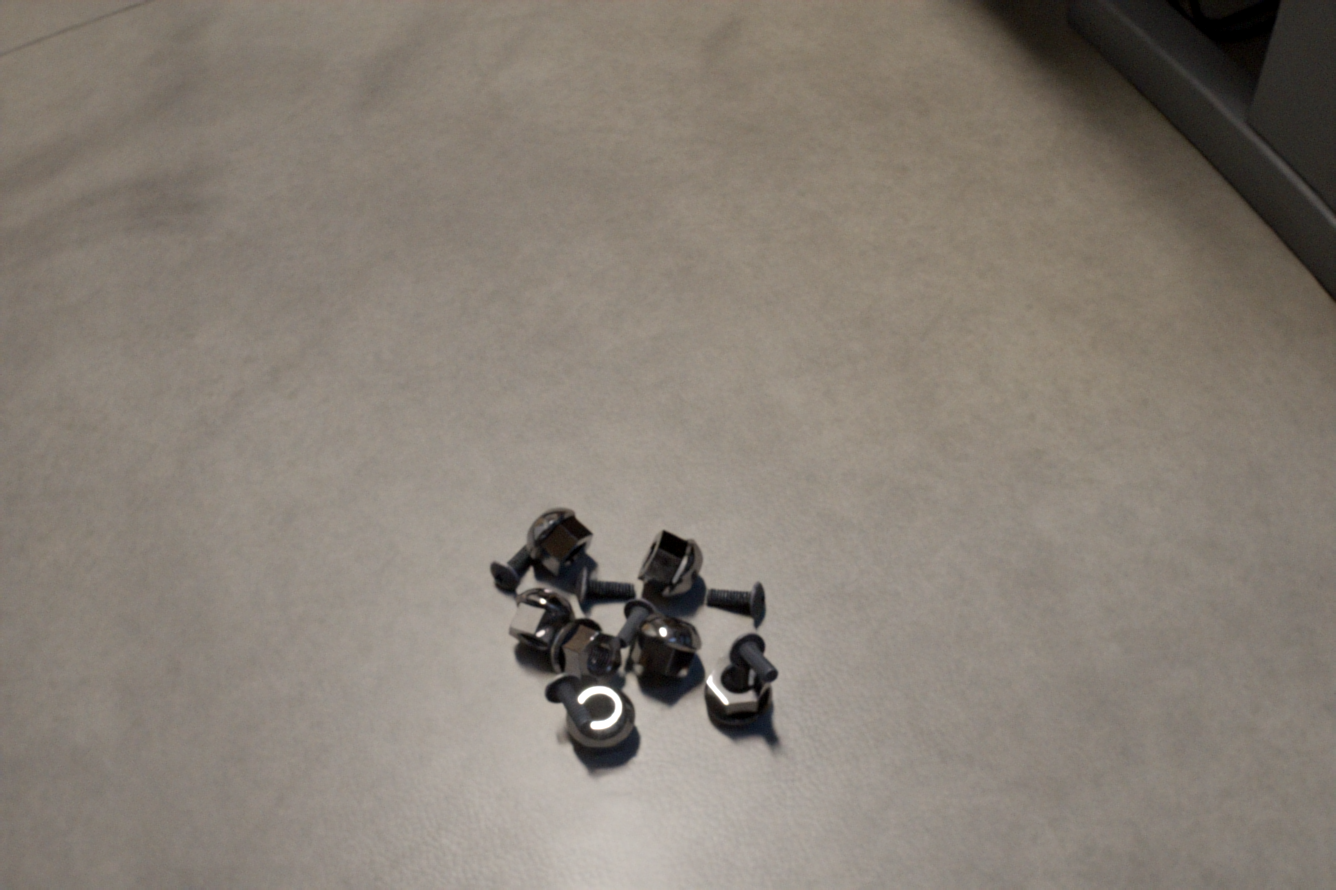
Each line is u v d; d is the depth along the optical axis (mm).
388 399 511
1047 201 590
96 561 457
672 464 484
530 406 506
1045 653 421
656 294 549
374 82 684
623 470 482
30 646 429
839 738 403
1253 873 357
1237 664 412
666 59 684
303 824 383
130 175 639
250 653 429
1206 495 465
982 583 442
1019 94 657
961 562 449
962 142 624
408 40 716
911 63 678
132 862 370
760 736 404
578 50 695
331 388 517
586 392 510
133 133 670
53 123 690
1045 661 419
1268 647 416
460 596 445
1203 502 462
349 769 398
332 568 454
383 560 456
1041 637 425
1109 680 412
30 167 658
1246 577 437
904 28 707
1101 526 457
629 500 472
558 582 448
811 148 621
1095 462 478
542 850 378
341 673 423
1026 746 397
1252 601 430
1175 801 378
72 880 363
